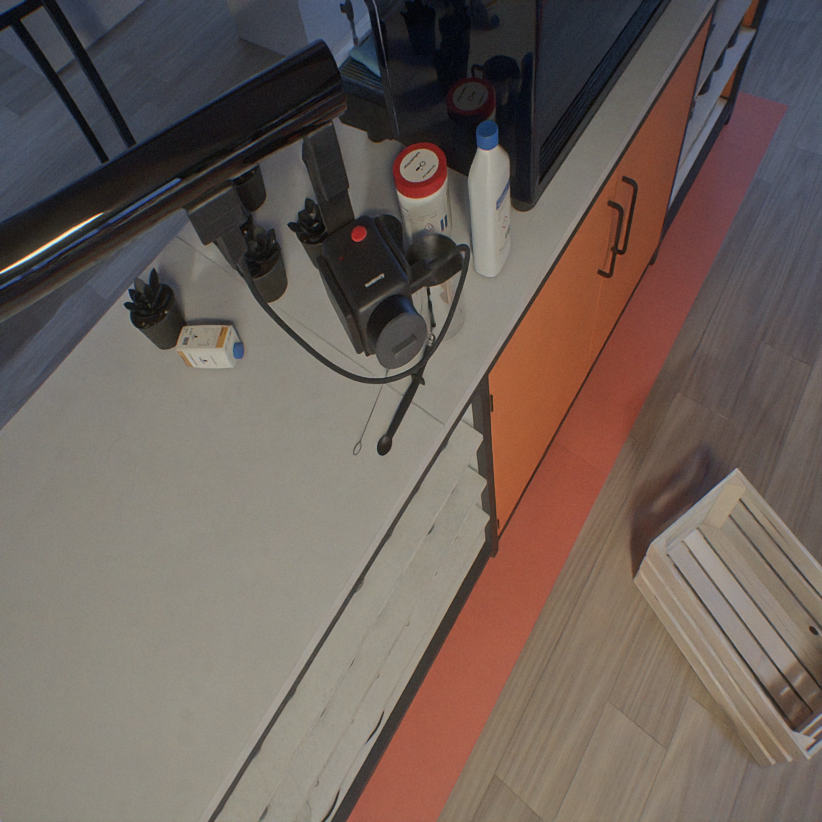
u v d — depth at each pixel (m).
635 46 1.296
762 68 2.638
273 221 1.321
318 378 1.104
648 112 1.362
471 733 1.614
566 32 0.976
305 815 1.317
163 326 1.142
